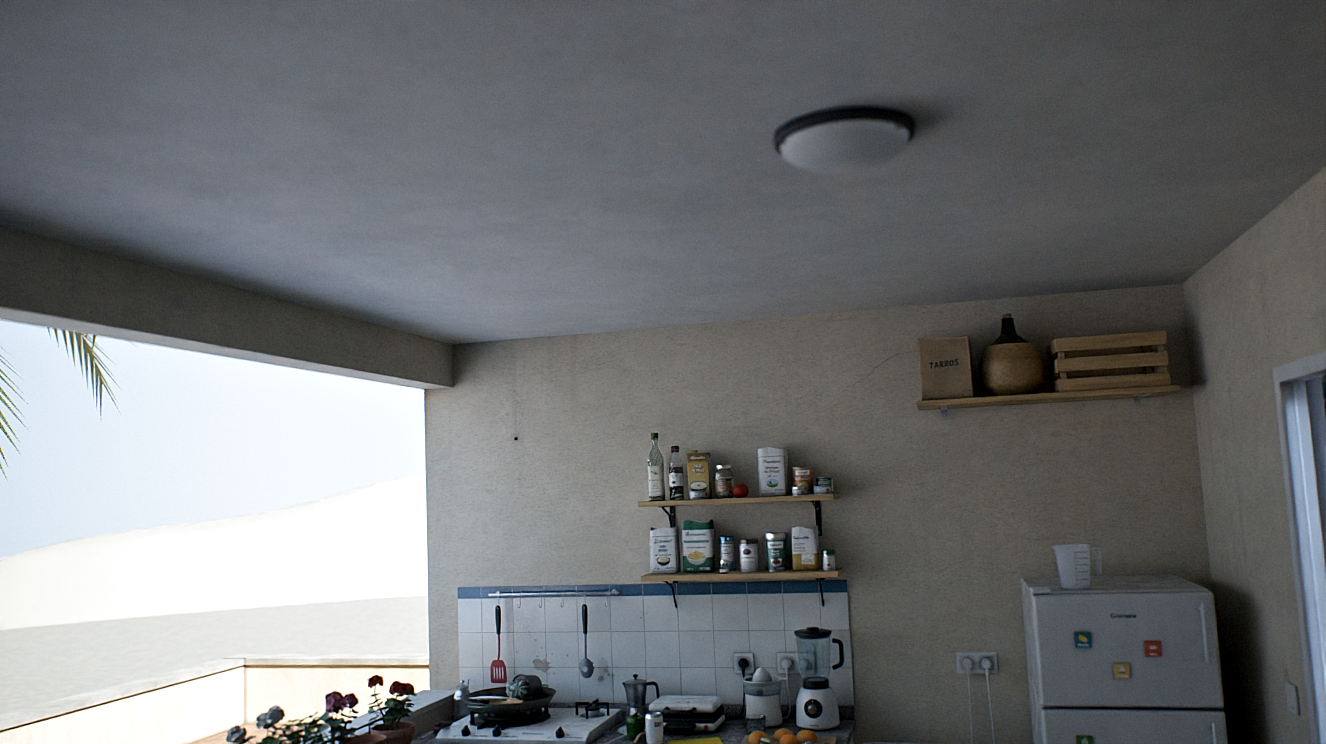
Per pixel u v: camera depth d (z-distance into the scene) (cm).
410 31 157.5
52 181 221.2
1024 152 230.2
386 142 206.0
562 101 188.4
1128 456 404.0
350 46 161.8
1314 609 289.8
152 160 210.6
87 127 191.1
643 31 161.0
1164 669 336.4
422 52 165.1
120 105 181.4
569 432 464.0
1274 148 235.2
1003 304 421.0
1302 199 268.6
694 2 152.1
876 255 329.8
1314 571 289.6
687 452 449.3
